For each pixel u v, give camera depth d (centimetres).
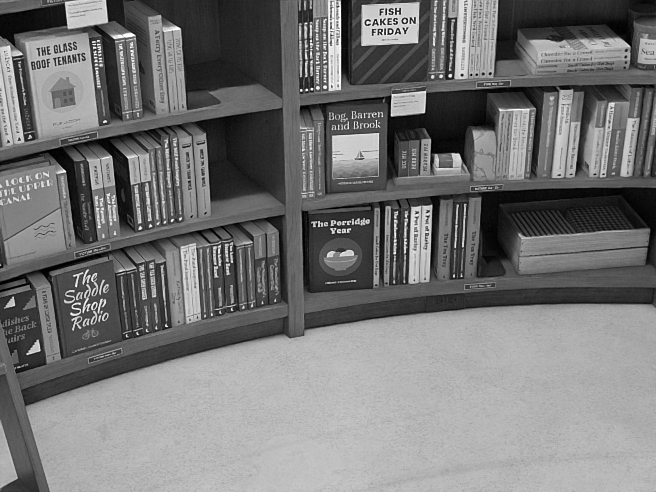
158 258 285.2
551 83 288.1
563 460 261.9
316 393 285.5
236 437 270.2
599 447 266.0
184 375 292.9
